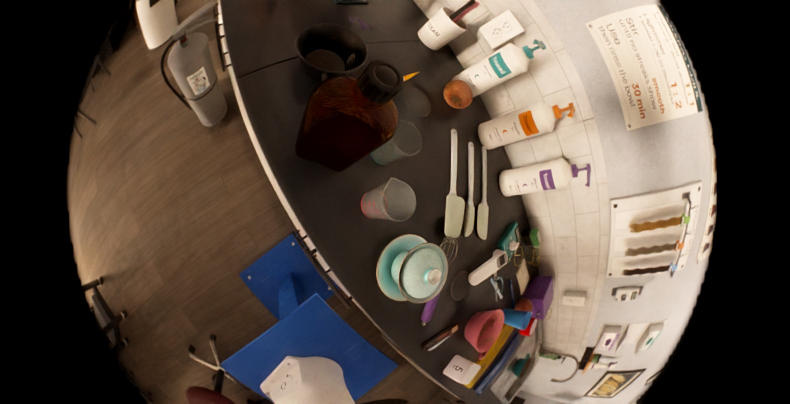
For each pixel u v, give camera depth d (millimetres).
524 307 524
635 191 278
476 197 499
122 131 387
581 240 494
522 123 418
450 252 429
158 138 624
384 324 328
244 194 954
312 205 299
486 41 460
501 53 364
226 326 732
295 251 1057
